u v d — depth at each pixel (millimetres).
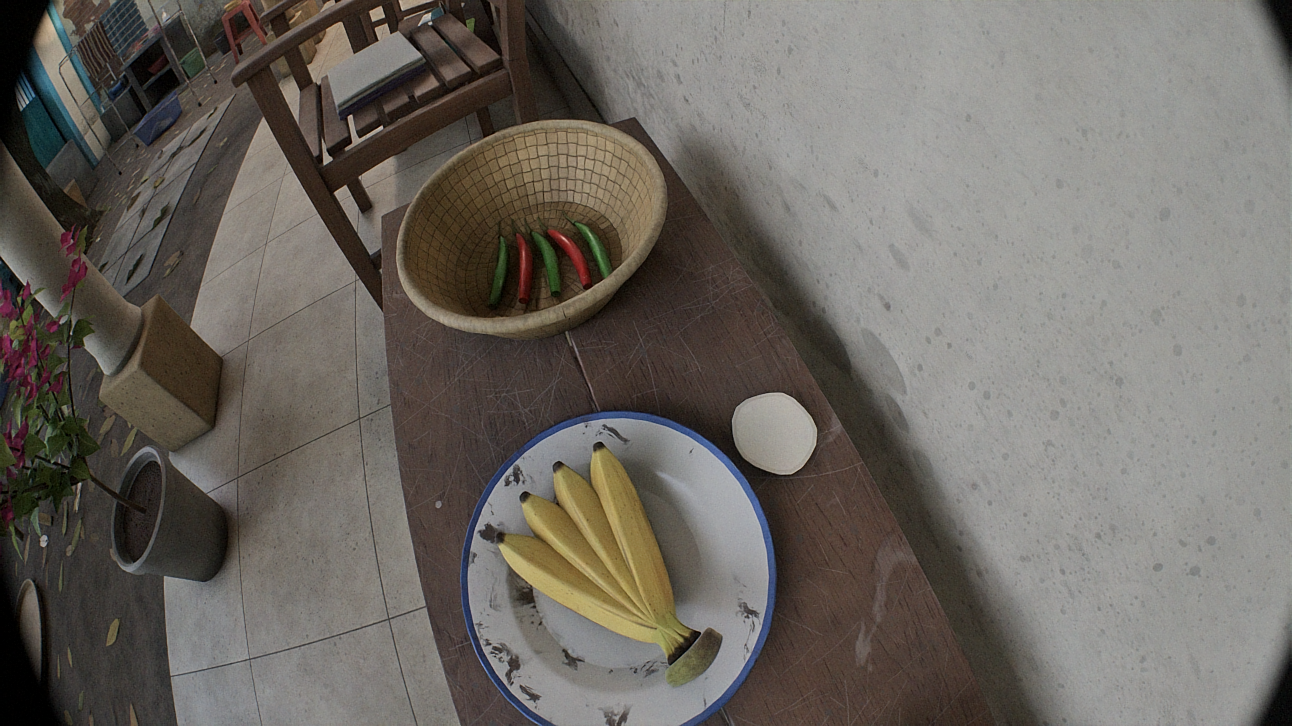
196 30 2821
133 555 479
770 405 366
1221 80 76
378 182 1270
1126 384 180
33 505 234
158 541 492
